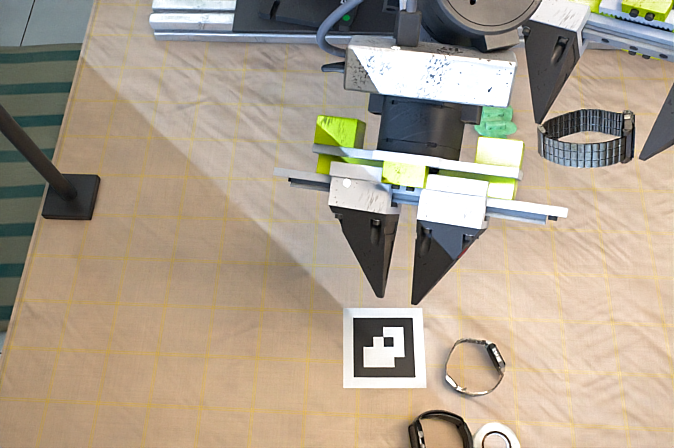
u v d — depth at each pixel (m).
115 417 0.678
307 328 0.712
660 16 0.405
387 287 0.729
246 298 0.728
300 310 0.721
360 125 0.428
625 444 0.653
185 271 0.744
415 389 0.681
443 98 0.337
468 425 0.664
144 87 0.854
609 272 0.729
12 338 0.717
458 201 0.403
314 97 0.840
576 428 0.660
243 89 0.848
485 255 0.742
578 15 0.435
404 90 0.339
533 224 0.756
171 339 0.711
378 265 0.438
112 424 0.675
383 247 0.432
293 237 0.758
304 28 0.829
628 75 0.840
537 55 0.450
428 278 0.427
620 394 0.673
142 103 0.844
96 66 0.871
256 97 0.842
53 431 0.674
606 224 0.754
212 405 0.680
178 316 0.722
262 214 0.772
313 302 0.724
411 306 0.719
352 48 0.332
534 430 0.661
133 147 0.816
